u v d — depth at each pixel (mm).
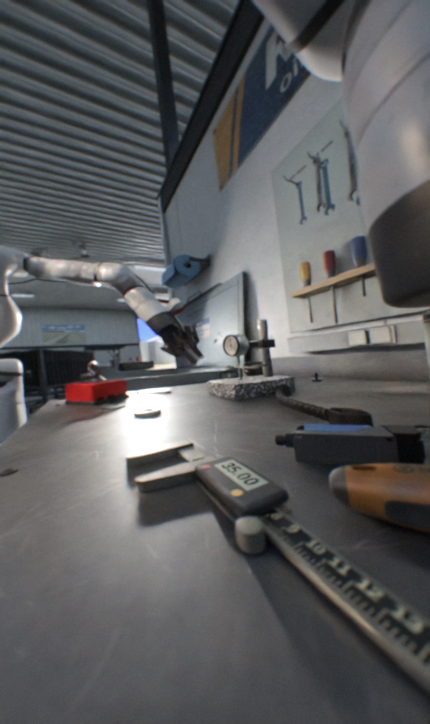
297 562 88
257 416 319
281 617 74
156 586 87
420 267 86
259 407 373
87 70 2867
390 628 65
